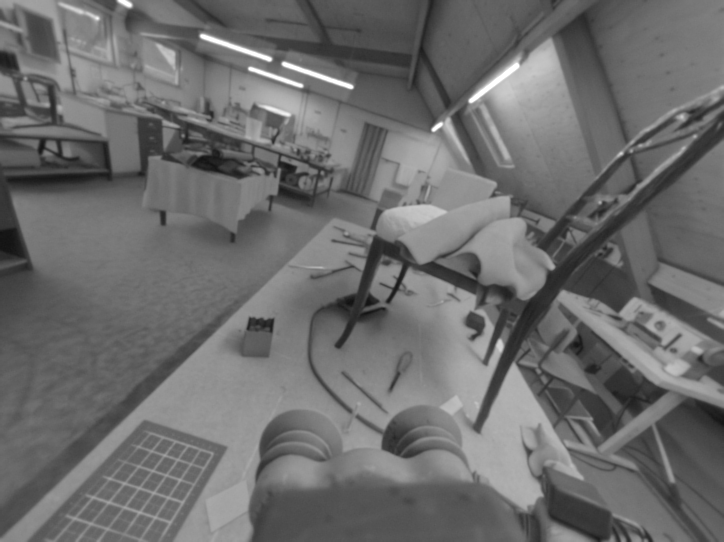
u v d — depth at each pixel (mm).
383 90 6957
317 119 7455
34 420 1068
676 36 1269
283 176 5510
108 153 3320
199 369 627
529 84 2512
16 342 1314
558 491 187
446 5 3080
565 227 756
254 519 73
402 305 1205
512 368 1022
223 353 687
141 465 440
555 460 646
